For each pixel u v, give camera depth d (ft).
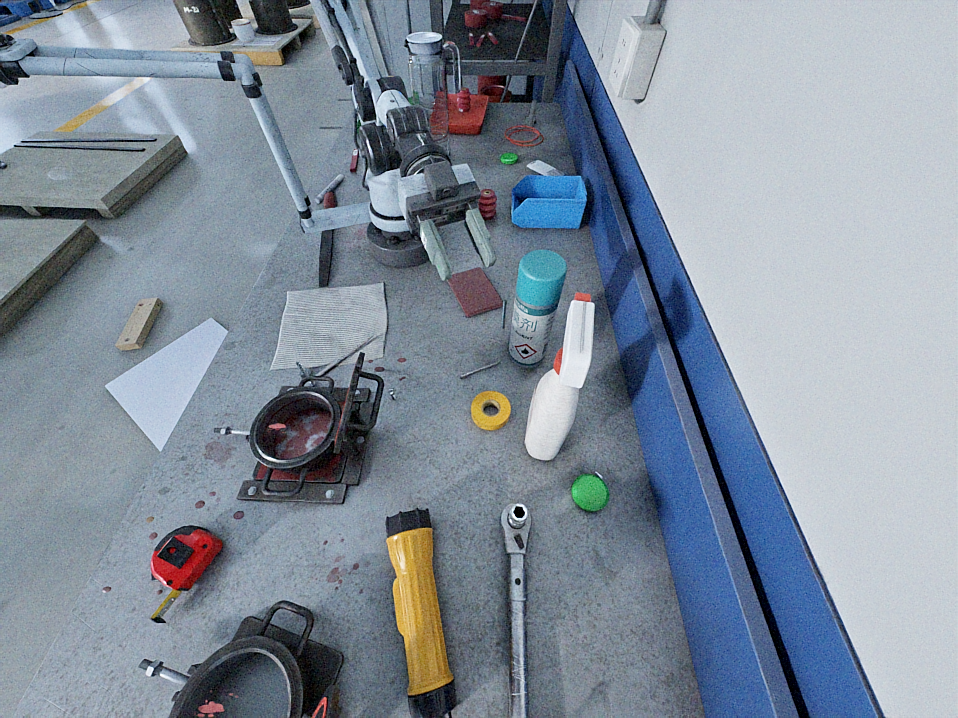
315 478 1.669
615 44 2.615
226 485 1.680
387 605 1.406
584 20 3.533
